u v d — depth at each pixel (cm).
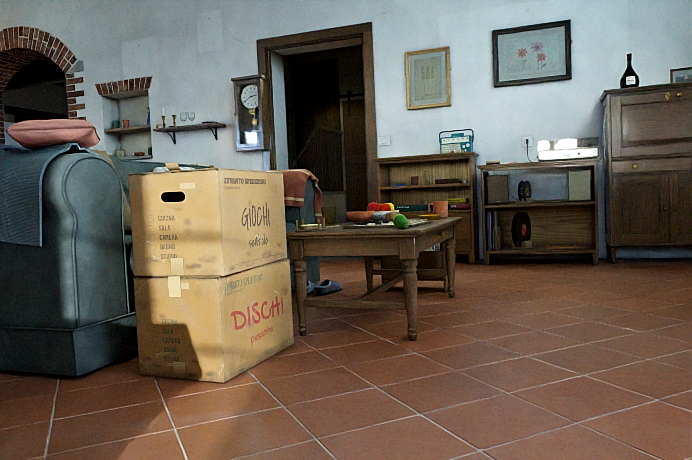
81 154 196.7
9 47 664.6
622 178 412.3
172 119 592.9
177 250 184.4
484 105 482.5
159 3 588.7
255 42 553.4
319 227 235.5
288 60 892.3
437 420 143.9
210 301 180.9
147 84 600.2
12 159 196.4
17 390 183.5
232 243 185.2
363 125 855.3
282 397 165.7
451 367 187.2
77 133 195.2
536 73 465.7
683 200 400.4
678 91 396.3
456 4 484.8
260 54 550.6
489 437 132.5
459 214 460.9
